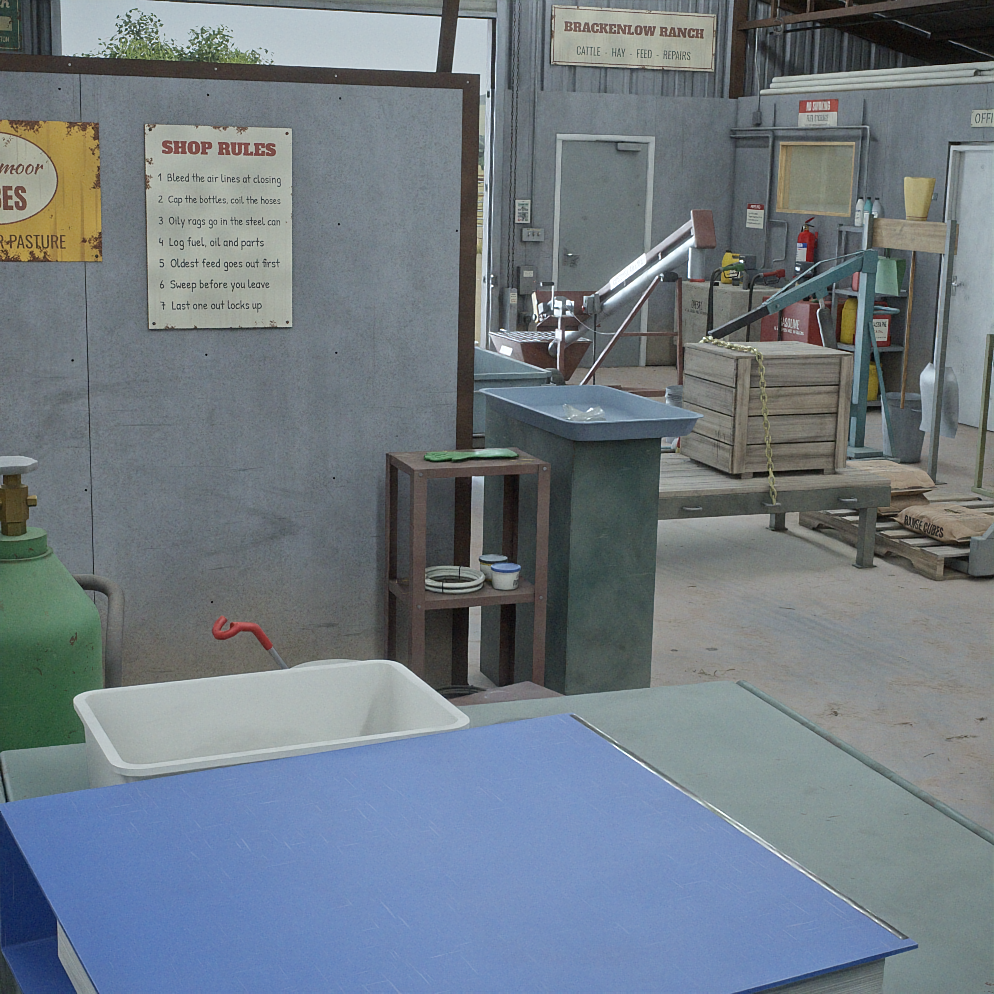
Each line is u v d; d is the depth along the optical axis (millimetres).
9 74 4628
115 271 4838
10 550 2242
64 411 4868
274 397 5082
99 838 744
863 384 9776
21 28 12761
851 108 13168
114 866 718
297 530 5194
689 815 795
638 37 14528
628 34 14490
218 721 1024
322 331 5092
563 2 14246
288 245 4992
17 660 2205
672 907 704
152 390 4946
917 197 9896
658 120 14667
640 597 5263
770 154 14296
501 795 808
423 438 5280
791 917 699
